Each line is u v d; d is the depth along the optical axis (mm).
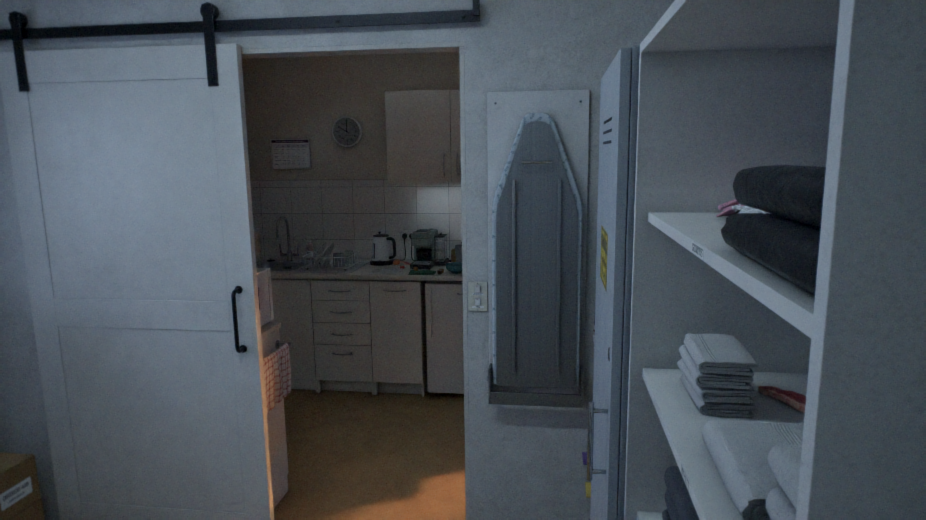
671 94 1032
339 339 4370
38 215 2491
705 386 904
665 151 1049
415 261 4502
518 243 2240
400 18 2190
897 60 299
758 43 952
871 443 332
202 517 2634
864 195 311
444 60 4534
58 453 2673
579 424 2399
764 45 971
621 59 1059
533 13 2164
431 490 3161
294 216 4880
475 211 2309
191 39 2337
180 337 2506
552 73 2190
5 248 2592
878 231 313
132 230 2453
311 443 3692
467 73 2228
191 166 2375
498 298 2285
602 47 2154
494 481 2486
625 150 1084
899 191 309
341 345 4375
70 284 2530
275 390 2861
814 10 732
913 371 322
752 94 1016
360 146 4723
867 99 303
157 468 2626
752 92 1015
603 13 2134
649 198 1065
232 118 2317
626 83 1065
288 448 3633
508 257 2254
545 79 2196
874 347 323
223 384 2517
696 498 697
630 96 1077
